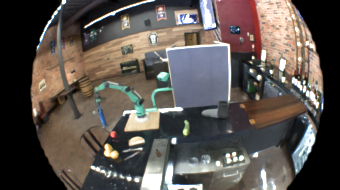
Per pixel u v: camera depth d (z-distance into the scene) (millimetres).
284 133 1543
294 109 976
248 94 3585
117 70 8342
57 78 5178
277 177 1017
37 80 2944
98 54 7884
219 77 2834
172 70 2851
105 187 563
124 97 4701
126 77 7458
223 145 1210
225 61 2668
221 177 1015
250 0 2763
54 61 4696
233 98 3579
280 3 1332
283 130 1422
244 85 3743
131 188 597
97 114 3695
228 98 3031
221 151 1141
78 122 3277
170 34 7172
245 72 3564
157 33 7183
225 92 2976
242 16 3183
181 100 3145
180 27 6949
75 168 1543
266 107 1183
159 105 3815
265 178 1150
